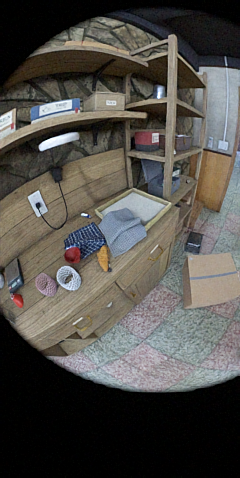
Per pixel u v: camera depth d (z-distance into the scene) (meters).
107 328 0.525
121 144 0.744
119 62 0.286
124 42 0.268
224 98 1.123
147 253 0.529
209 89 1.156
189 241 1.504
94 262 0.385
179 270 1.167
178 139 0.744
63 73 0.205
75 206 0.584
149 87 0.679
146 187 1.029
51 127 0.237
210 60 0.808
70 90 0.304
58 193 0.474
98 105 0.346
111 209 0.641
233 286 0.701
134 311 0.767
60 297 0.225
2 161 0.165
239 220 1.834
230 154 1.502
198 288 0.742
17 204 0.277
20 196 0.288
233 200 2.382
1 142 0.083
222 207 2.158
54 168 0.400
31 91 0.132
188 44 0.565
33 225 0.371
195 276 0.835
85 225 0.546
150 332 0.591
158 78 0.614
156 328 0.630
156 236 0.546
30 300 0.140
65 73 0.214
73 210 0.579
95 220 0.583
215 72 0.925
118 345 0.427
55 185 0.448
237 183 3.202
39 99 0.202
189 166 1.959
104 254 0.400
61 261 0.352
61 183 0.474
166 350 0.421
